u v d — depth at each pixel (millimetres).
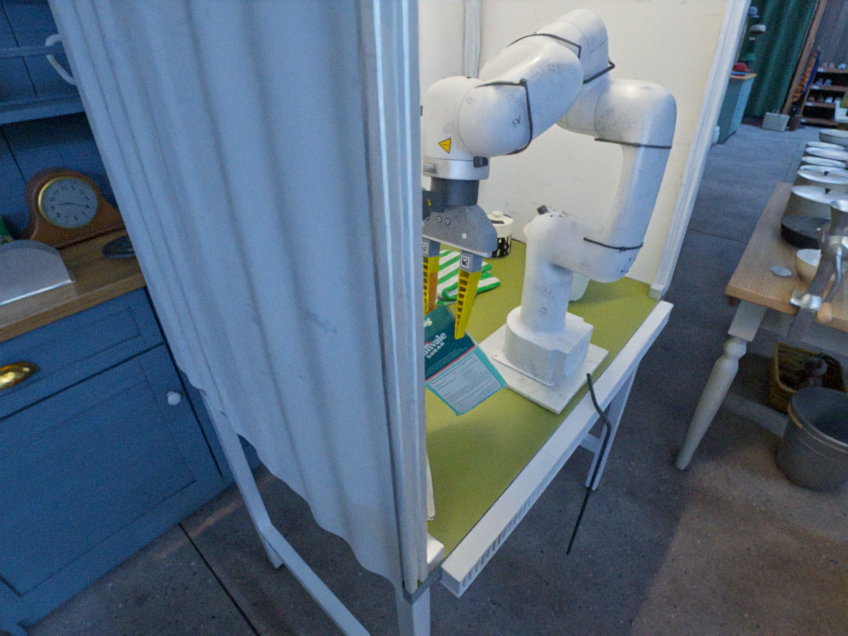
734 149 5643
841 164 2003
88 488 1067
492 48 1106
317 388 388
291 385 423
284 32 226
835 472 1323
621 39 905
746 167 4883
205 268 458
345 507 468
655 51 868
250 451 1446
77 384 968
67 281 935
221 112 299
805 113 7383
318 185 265
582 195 1115
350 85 207
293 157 264
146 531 1232
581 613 1130
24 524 972
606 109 557
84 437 1021
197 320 580
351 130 219
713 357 2027
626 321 946
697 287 2580
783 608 1112
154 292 718
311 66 228
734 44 752
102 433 1052
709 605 1130
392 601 1168
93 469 1062
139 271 980
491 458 652
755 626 1080
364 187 229
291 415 451
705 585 1175
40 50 866
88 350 967
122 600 1154
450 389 623
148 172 478
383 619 1129
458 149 464
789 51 6447
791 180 1963
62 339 918
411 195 257
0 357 833
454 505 587
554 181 1145
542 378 768
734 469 1499
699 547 1269
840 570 1186
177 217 482
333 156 248
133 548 1261
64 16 482
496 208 1305
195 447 1272
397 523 435
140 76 397
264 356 465
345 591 1191
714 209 3703
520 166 1203
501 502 592
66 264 1019
